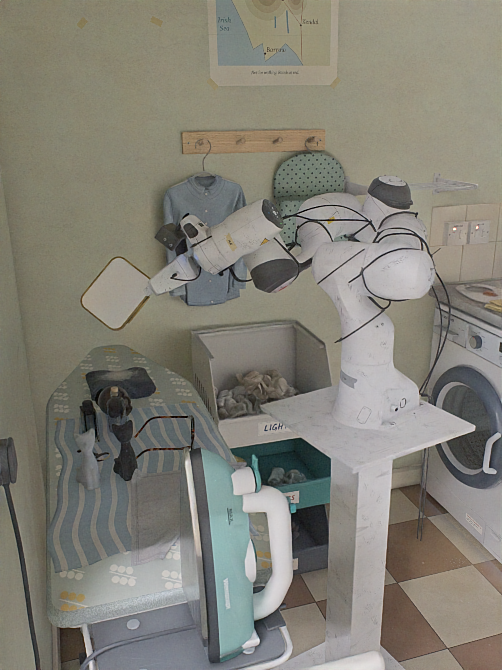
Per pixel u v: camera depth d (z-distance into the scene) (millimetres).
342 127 2208
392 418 1387
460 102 2310
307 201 1512
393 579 2221
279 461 2441
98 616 894
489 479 2214
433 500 2677
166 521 1075
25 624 1252
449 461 2441
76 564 977
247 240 1262
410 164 2328
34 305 2087
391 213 1518
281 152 2172
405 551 2364
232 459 1277
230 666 816
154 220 2116
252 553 817
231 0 1975
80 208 2035
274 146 2142
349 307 1314
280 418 1421
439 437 1326
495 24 2257
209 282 2184
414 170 2340
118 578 948
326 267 1314
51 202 2004
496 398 2163
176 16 1944
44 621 1684
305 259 1405
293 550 2359
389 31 2153
